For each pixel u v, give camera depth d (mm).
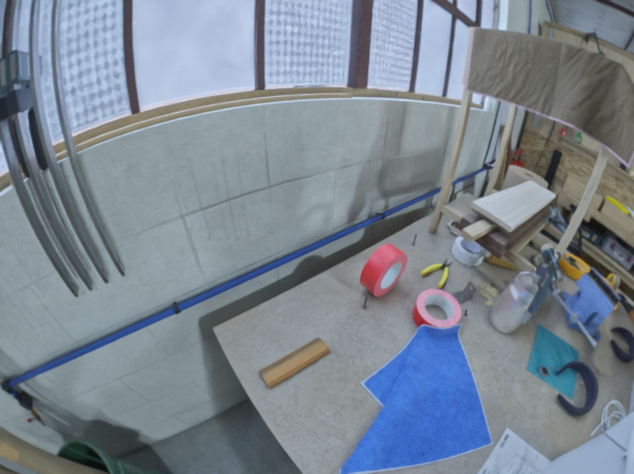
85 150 292
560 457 210
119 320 487
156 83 387
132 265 463
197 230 544
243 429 991
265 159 571
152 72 367
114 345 499
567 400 333
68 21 162
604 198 1276
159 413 744
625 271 1171
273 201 651
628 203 1267
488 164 1651
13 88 101
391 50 721
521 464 253
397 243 815
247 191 584
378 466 305
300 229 770
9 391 194
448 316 570
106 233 352
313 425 371
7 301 224
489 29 395
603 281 412
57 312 346
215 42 415
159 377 665
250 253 688
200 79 446
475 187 1765
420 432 352
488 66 450
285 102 521
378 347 511
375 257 571
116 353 512
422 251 786
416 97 895
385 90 776
